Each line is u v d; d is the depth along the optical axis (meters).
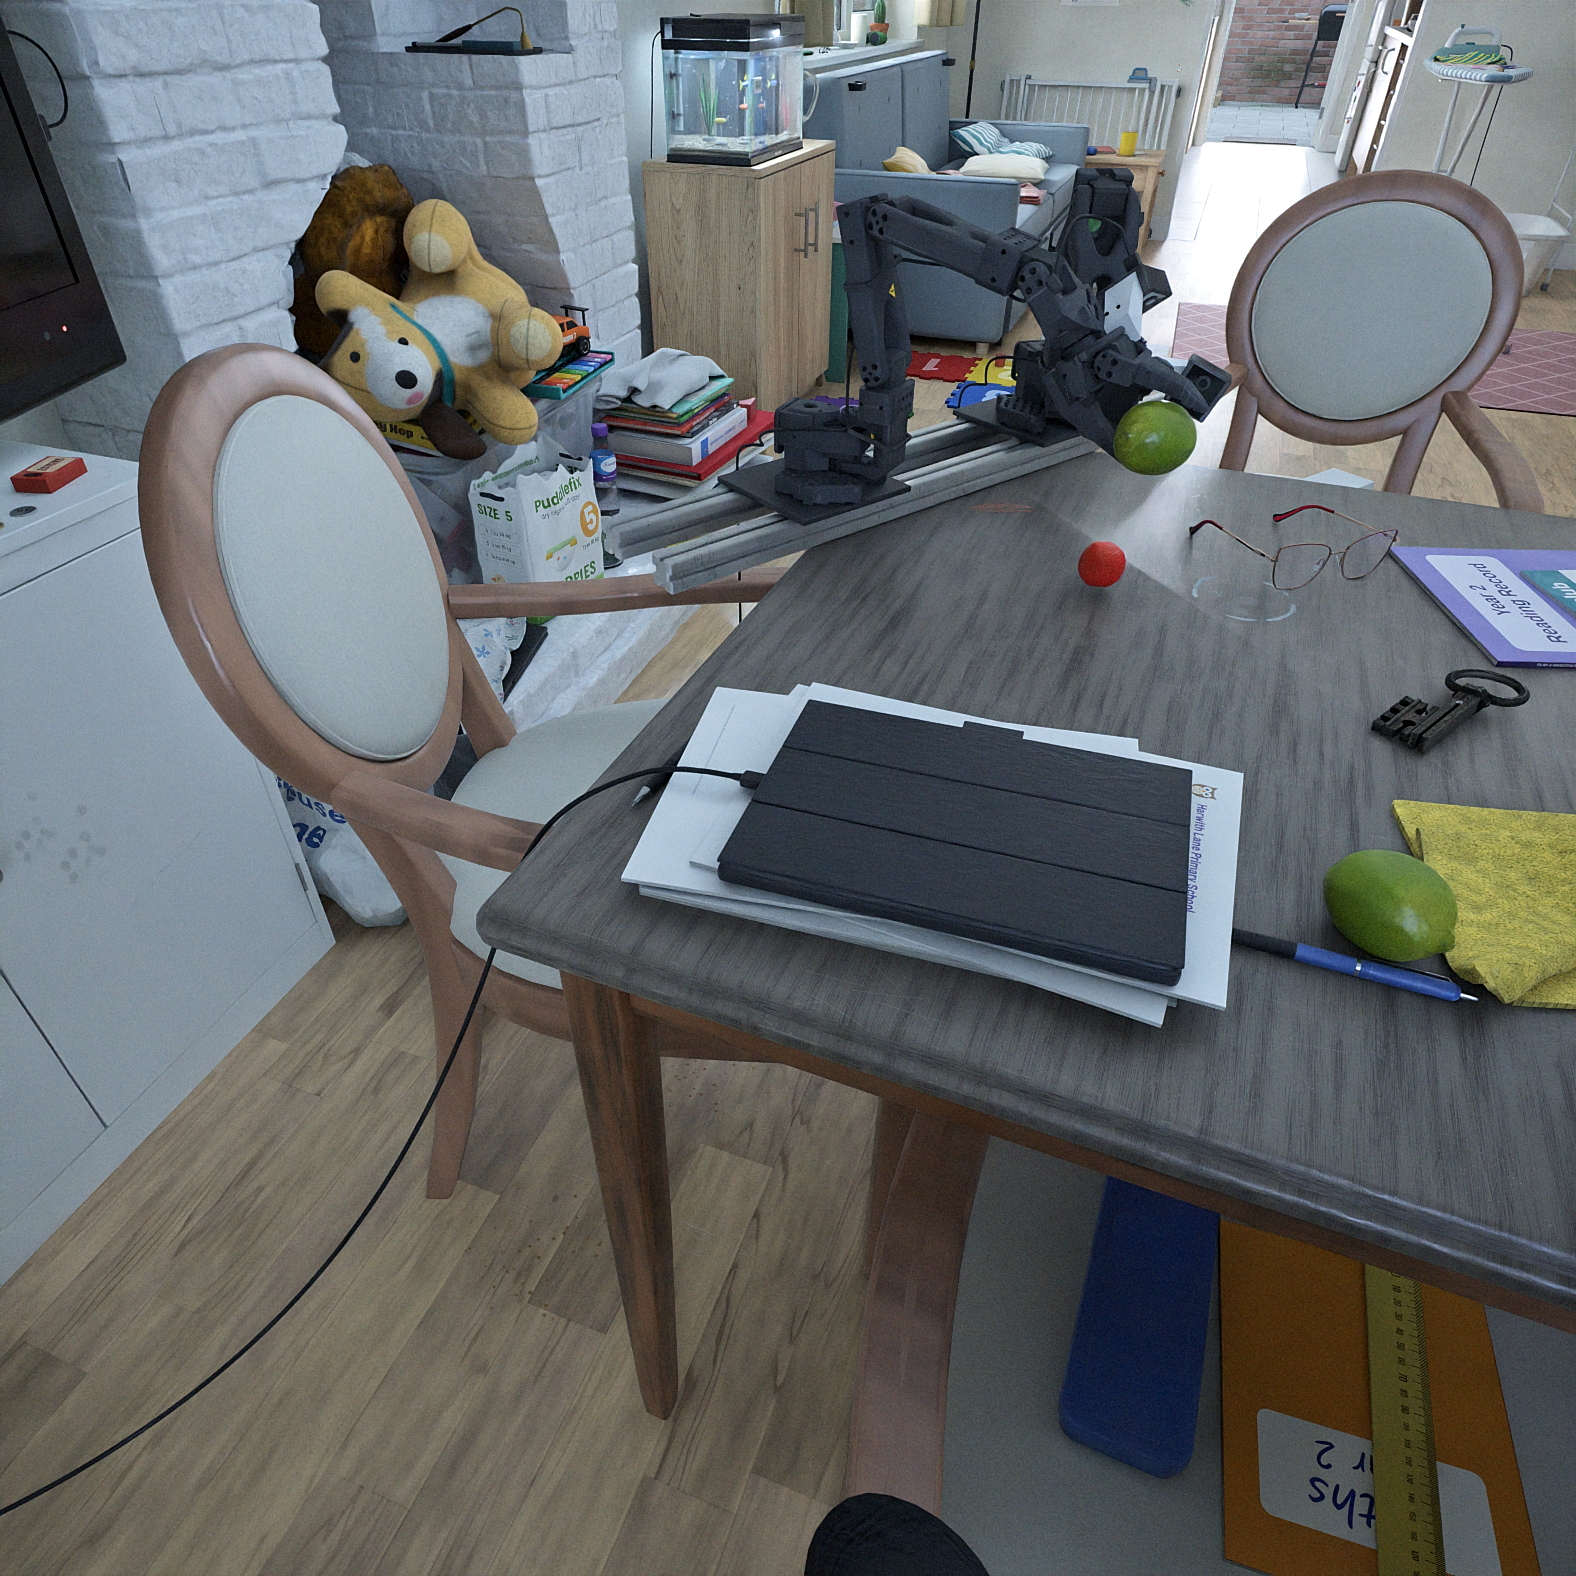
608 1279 1.199
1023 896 0.562
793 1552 0.993
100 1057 1.246
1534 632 0.858
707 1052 0.968
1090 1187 0.758
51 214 1.137
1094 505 1.072
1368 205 1.660
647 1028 0.715
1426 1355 0.656
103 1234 1.239
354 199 1.855
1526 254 5.119
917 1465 0.487
